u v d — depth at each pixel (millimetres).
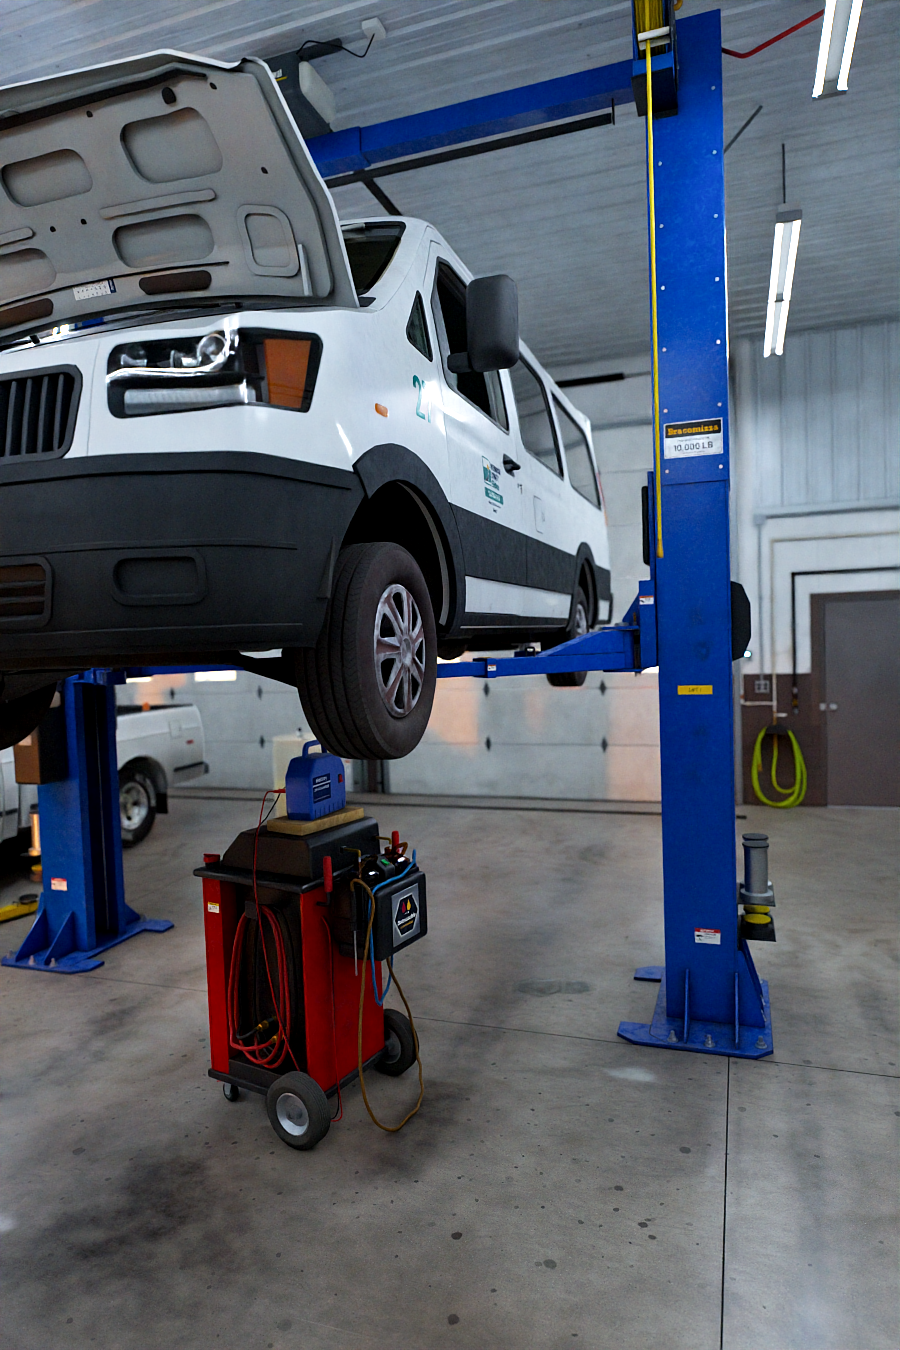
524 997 4270
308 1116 3015
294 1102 3076
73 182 2650
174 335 2136
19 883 6688
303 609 2265
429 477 2898
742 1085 3382
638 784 8960
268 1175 2918
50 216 2720
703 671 3819
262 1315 2313
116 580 2077
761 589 8502
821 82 3463
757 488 8460
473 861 6862
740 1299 2309
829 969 4481
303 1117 3058
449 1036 3883
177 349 2158
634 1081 3441
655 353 3408
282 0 3758
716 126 3668
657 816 8263
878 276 6993
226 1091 3393
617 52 4174
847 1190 2736
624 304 7425
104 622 2110
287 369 2322
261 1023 3252
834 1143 2985
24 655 2242
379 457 2539
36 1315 2340
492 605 3676
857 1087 3338
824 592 8314
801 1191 2739
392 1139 3102
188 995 4439
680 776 3878
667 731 3885
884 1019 3898
